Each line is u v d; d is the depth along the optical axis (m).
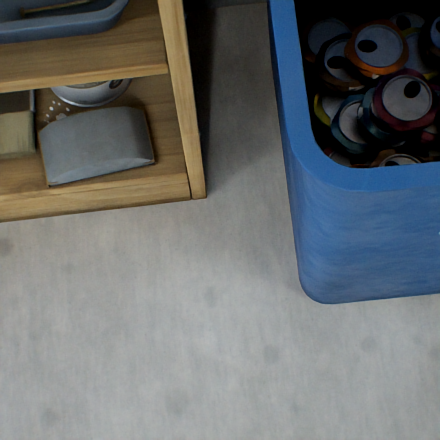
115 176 1.088
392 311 1.136
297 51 0.622
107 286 1.153
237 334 1.132
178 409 1.107
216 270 1.156
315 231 0.796
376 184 0.593
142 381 1.117
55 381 1.120
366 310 1.137
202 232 1.170
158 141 1.100
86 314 1.143
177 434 1.098
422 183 0.593
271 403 1.106
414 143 1.107
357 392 1.108
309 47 1.148
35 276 1.158
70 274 1.158
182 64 0.823
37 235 1.174
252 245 1.164
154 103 1.115
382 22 1.094
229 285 1.150
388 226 0.749
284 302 1.142
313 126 1.177
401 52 1.078
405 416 1.099
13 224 1.179
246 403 1.107
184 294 1.148
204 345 1.128
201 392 1.112
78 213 1.179
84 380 1.119
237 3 1.258
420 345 1.123
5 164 1.096
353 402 1.105
